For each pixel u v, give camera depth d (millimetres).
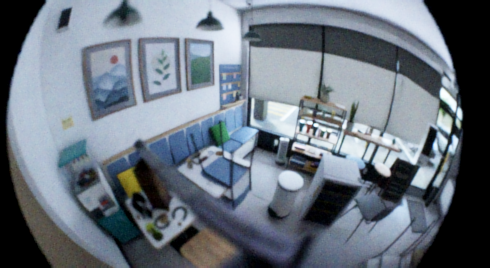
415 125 964
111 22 425
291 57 2124
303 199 1880
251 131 2946
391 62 1050
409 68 807
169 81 1600
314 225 1440
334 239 308
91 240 469
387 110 1358
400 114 1184
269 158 2876
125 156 1293
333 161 1372
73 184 725
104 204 810
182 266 997
